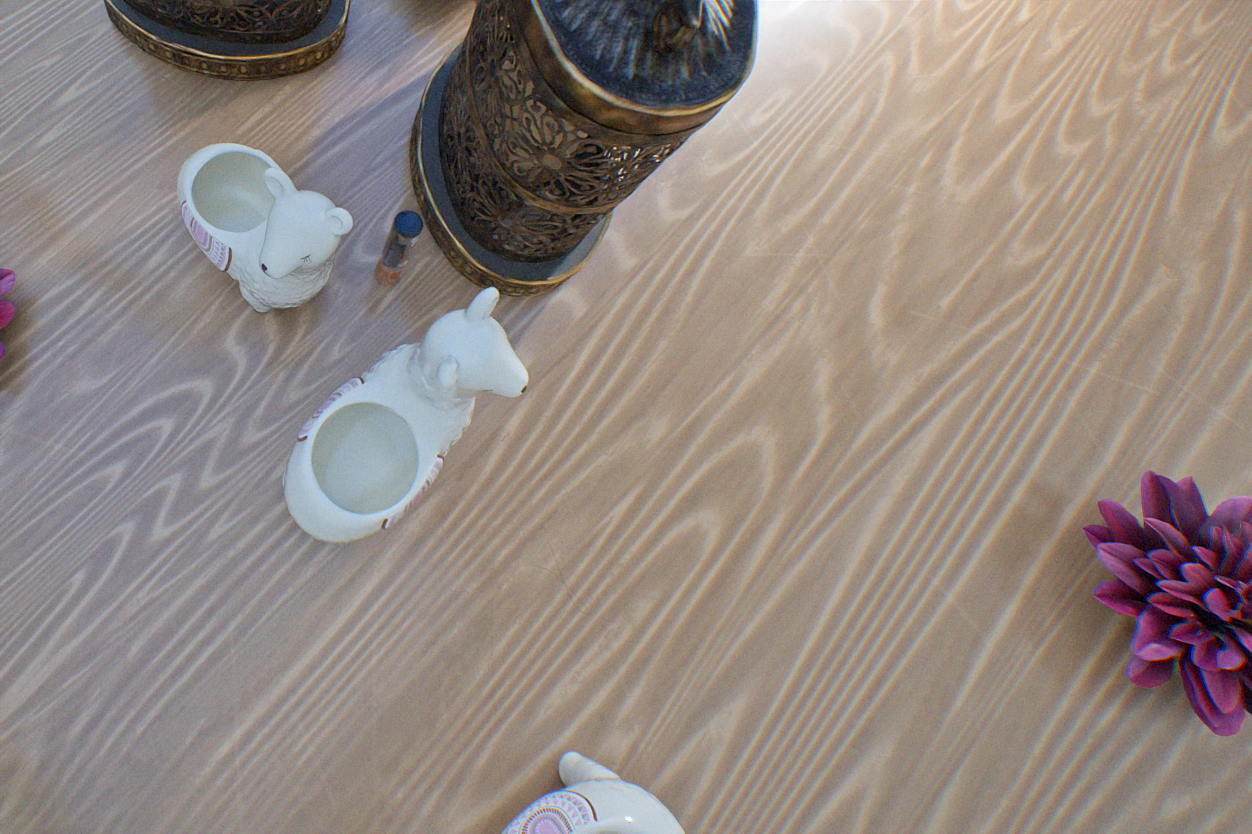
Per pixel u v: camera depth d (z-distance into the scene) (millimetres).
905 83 589
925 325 507
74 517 467
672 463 473
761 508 461
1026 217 539
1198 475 463
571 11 342
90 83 606
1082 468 466
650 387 493
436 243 540
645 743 411
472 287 525
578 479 470
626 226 542
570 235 457
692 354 502
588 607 440
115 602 446
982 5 620
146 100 598
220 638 437
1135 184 548
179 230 549
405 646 433
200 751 414
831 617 435
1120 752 405
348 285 528
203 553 457
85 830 400
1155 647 394
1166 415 479
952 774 403
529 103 437
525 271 495
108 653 435
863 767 405
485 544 455
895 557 448
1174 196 543
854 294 517
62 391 500
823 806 398
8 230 552
